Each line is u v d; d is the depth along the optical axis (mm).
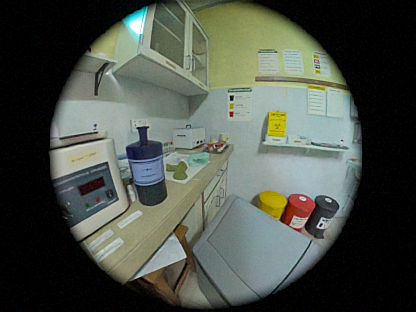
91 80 396
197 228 598
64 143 130
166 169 532
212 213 873
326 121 813
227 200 394
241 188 1356
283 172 1115
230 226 328
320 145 785
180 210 329
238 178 1342
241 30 899
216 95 1209
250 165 1248
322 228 726
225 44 1016
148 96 796
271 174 1174
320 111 812
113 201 218
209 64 1151
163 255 357
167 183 429
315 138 902
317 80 729
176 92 1111
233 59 1038
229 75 1106
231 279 218
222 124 1265
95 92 433
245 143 1215
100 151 191
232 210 358
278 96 966
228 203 384
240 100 1123
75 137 150
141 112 762
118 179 239
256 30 840
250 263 223
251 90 1053
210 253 309
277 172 1142
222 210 383
